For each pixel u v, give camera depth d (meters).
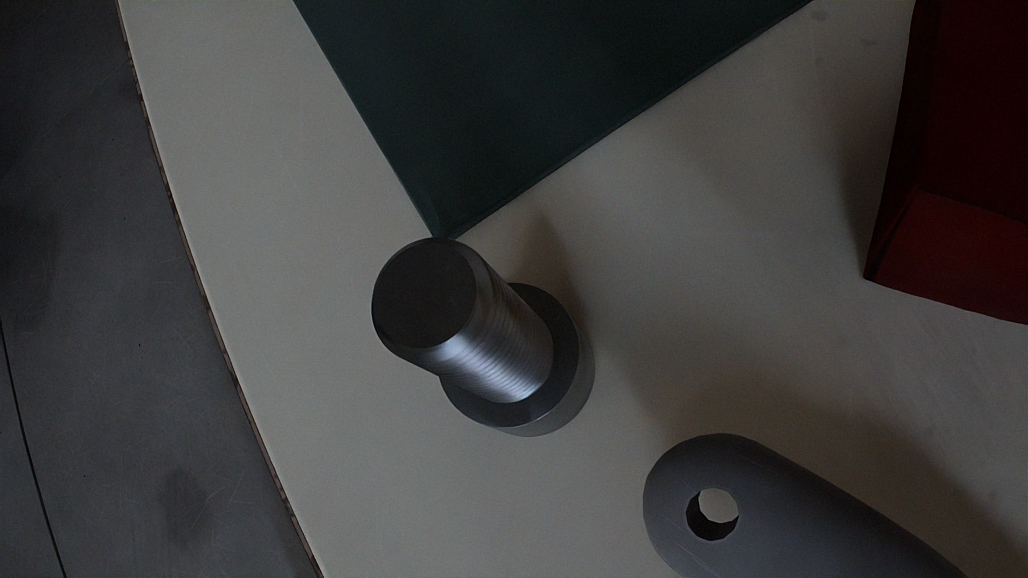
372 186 0.200
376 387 0.183
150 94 0.237
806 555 0.113
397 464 0.176
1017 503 0.134
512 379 0.137
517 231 0.185
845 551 0.112
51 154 1.417
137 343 1.202
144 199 1.289
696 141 0.179
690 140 0.179
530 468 0.167
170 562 1.070
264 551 1.033
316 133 0.210
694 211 0.174
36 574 1.138
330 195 0.203
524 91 0.191
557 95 0.188
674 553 0.125
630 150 0.183
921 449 0.144
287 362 0.192
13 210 1.410
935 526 0.139
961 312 0.150
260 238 0.205
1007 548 0.132
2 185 1.448
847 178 0.166
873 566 0.110
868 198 0.163
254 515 1.053
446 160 0.191
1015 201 0.105
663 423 0.162
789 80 0.176
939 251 0.129
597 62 0.187
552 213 0.183
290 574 1.012
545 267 0.180
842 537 0.113
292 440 0.185
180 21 0.244
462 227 0.185
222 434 1.106
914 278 0.144
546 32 0.194
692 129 0.180
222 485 1.081
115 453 1.155
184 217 0.216
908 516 0.141
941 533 0.138
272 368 0.193
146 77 0.240
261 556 1.032
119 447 1.155
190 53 0.237
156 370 1.175
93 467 1.161
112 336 1.223
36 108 1.486
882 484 0.145
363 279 0.192
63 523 1.149
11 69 1.574
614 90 0.184
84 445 1.179
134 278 1.244
